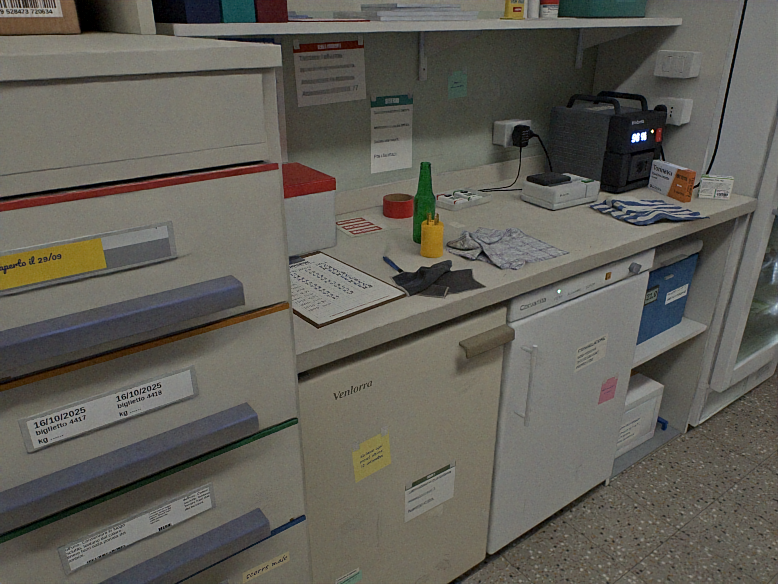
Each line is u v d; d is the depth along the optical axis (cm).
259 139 68.2
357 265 139.3
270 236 72.8
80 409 65.9
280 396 81.8
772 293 248.2
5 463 63.4
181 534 79.8
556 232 160.0
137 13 93.9
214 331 72.6
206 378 74.2
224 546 80.7
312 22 121.2
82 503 70.3
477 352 129.7
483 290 126.8
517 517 170.3
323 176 144.2
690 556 177.3
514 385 147.6
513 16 161.5
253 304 74.6
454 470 144.6
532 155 216.9
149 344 68.3
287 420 84.6
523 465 162.7
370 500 130.2
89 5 115.0
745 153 189.4
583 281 150.0
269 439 83.2
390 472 131.0
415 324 117.8
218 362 74.4
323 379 110.9
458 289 126.7
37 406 63.4
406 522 140.4
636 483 204.7
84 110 57.1
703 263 206.1
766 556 177.3
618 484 204.3
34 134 55.4
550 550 179.3
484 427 146.1
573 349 157.9
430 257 143.2
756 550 179.2
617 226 164.4
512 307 137.0
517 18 161.2
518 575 171.3
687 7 189.7
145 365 68.9
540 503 175.4
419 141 185.0
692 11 188.8
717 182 186.0
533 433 160.2
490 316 133.3
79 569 72.7
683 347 219.9
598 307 158.2
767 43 177.2
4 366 57.2
